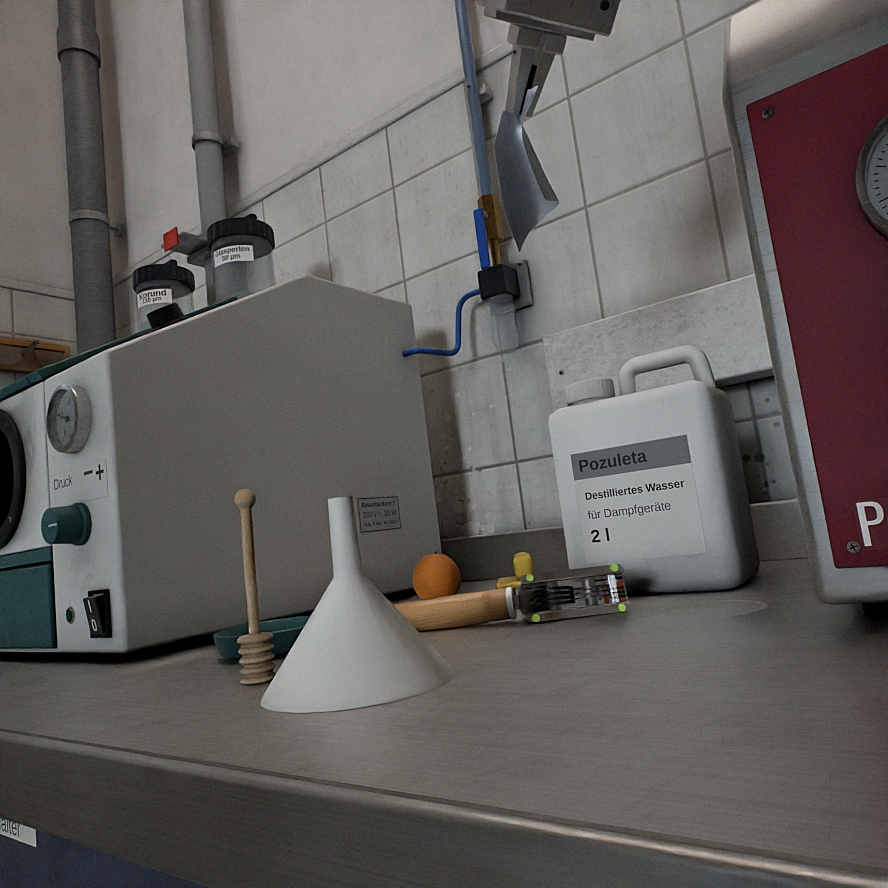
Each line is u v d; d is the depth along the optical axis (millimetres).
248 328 697
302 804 215
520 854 169
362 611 339
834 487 341
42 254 1585
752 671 285
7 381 1471
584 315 876
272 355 716
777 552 717
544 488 903
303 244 1194
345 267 1132
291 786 219
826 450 344
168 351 620
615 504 577
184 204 1426
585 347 816
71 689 454
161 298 1081
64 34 1519
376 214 1094
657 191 825
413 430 879
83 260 1457
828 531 343
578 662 344
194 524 610
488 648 414
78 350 1443
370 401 824
